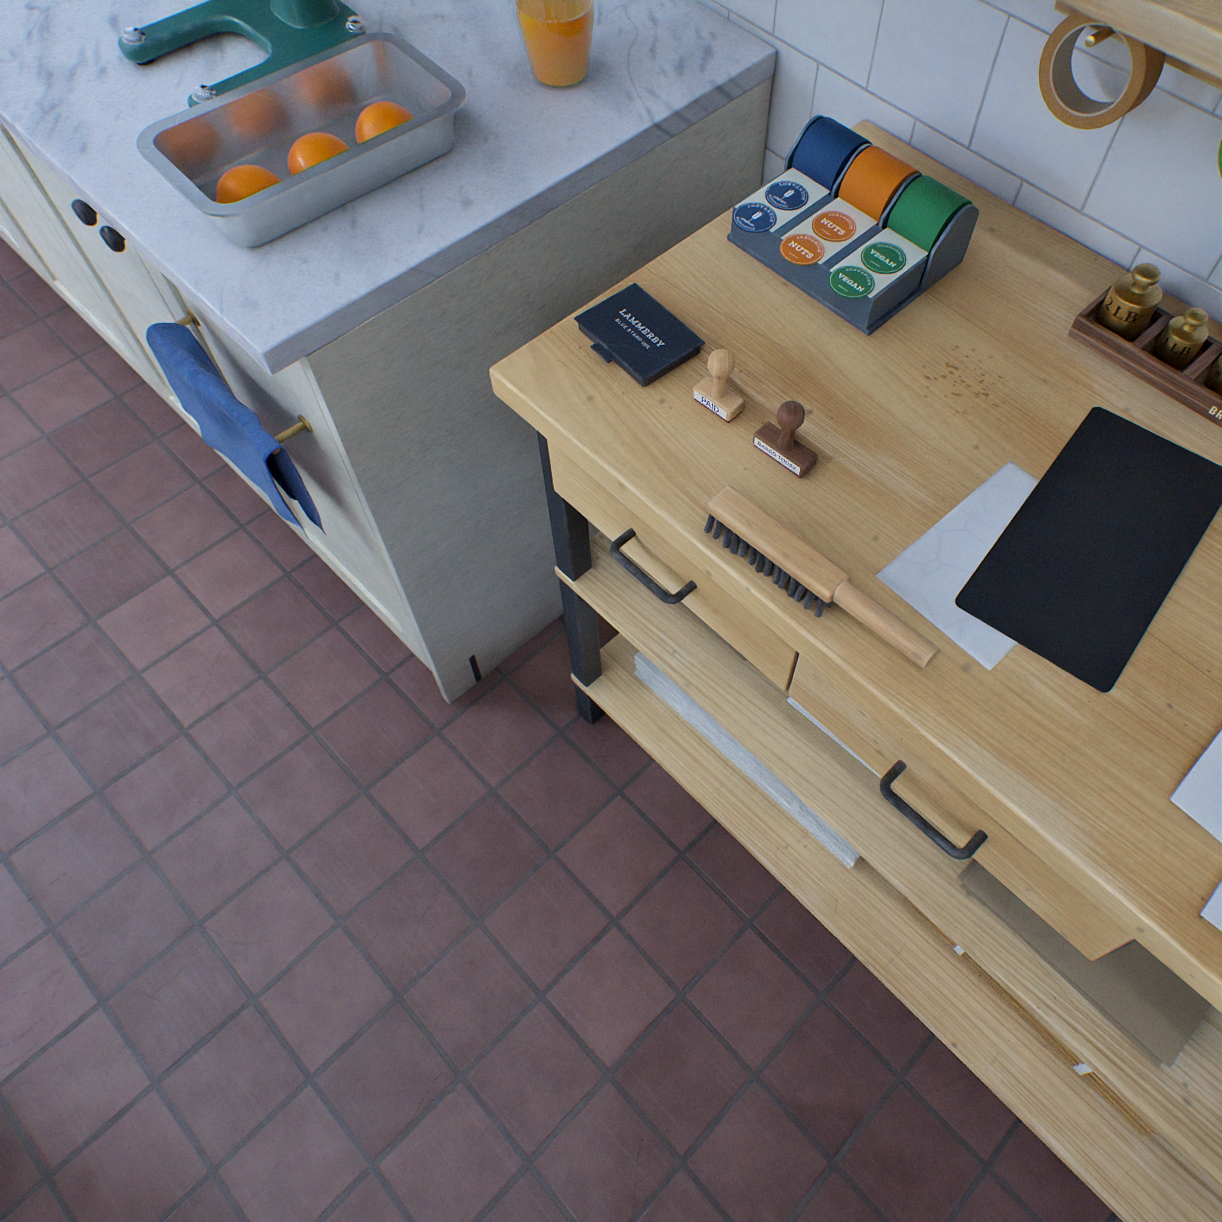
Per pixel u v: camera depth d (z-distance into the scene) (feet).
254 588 6.360
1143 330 3.552
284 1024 5.071
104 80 4.076
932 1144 4.868
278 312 3.459
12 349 7.334
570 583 4.552
